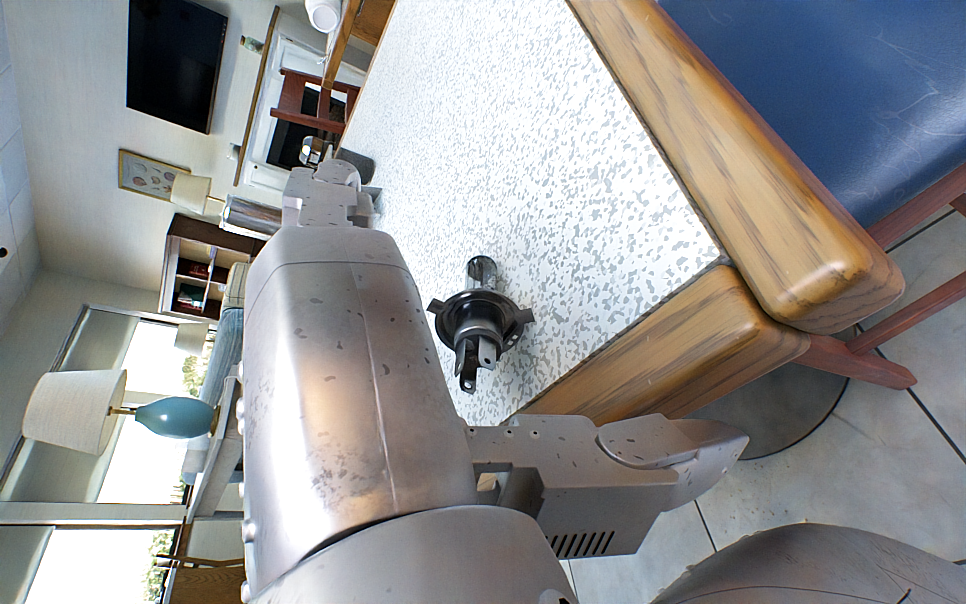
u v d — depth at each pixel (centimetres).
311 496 7.1
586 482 10.2
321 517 6.9
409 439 8.0
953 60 32.2
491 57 33.9
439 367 9.5
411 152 46.3
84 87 399.1
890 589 23.4
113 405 193.7
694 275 15.2
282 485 7.3
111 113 418.7
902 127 34.0
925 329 67.3
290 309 8.8
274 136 419.4
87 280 561.9
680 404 16.4
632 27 20.6
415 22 57.2
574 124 22.9
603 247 19.2
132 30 363.9
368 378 8.3
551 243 22.4
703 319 14.5
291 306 8.8
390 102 59.4
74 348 519.5
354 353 8.5
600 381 17.6
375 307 9.4
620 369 16.9
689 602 18.7
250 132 409.9
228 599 344.7
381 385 8.4
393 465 7.6
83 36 370.1
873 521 67.5
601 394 17.4
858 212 36.3
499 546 6.5
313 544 6.8
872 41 36.8
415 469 7.7
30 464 442.9
